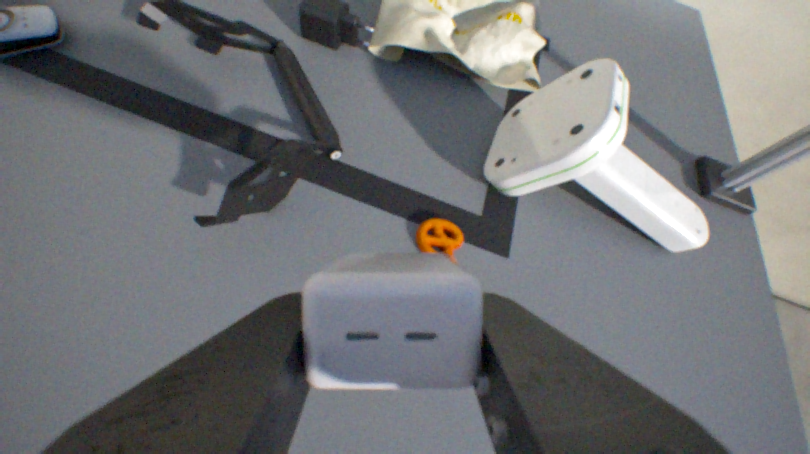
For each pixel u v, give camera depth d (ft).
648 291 0.998
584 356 0.272
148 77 1.021
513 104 1.269
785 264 3.914
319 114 0.972
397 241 0.923
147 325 0.722
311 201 0.931
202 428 0.196
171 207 0.851
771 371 0.950
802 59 2.206
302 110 0.997
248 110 1.033
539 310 0.906
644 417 0.210
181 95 1.013
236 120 1.008
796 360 4.094
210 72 1.074
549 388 0.234
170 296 0.757
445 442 0.725
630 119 1.363
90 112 0.931
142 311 0.733
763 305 1.054
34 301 0.703
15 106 0.898
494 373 0.276
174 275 0.779
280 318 0.323
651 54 1.632
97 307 0.720
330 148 0.932
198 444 0.185
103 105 0.949
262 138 0.995
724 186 1.222
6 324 0.676
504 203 1.048
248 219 0.874
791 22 2.064
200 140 0.954
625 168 0.943
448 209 1.000
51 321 0.693
